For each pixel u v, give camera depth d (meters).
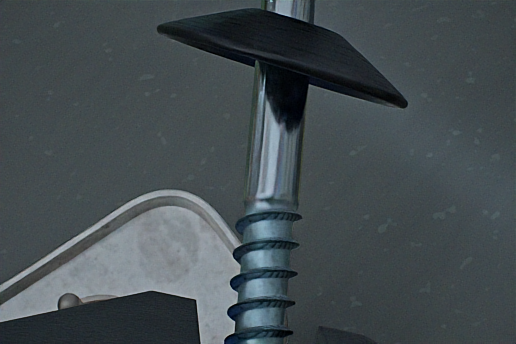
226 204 0.421
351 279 0.409
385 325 0.403
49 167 0.429
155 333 0.114
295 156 0.124
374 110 0.430
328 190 0.420
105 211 0.422
